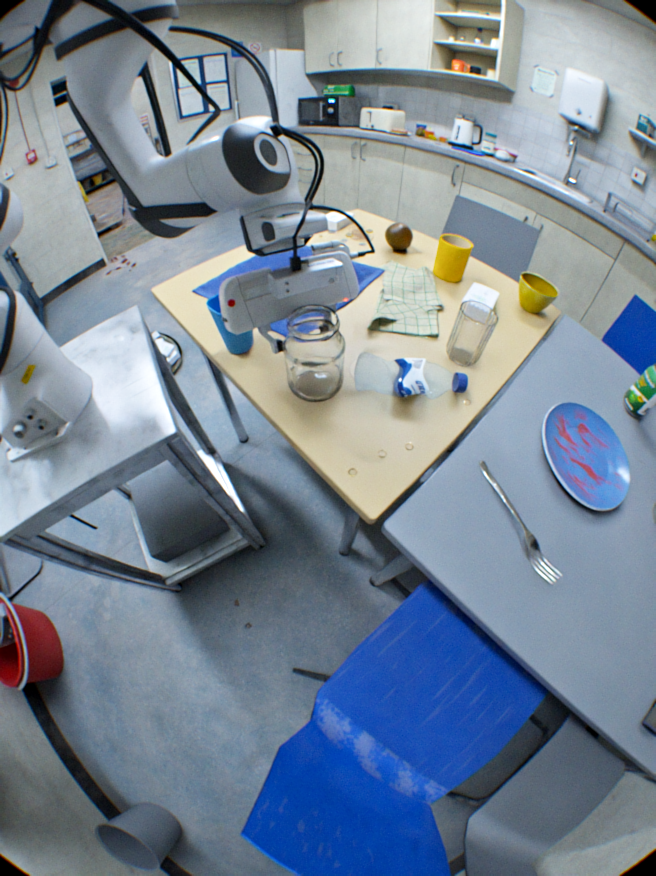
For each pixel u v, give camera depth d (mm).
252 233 328
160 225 273
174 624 894
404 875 106
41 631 722
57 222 1663
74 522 1067
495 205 1324
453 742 398
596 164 935
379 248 739
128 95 147
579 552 332
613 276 1037
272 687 799
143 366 479
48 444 394
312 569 1013
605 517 355
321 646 876
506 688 441
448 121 1440
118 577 639
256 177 232
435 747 399
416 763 384
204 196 241
